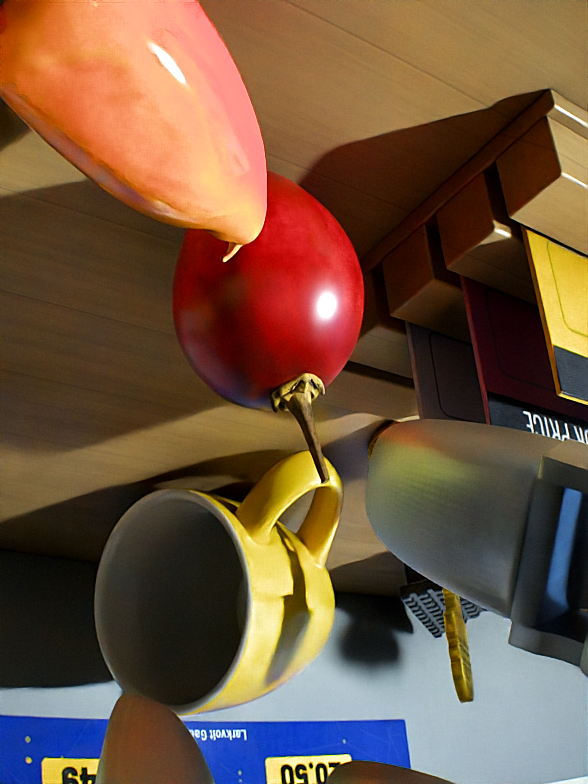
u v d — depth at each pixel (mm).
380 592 643
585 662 131
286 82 250
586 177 260
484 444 149
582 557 149
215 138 204
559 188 258
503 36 243
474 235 277
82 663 508
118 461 431
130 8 182
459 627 405
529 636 143
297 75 249
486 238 274
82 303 325
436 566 151
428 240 295
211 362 254
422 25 238
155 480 452
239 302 244
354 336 261
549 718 704
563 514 141
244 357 248
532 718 693
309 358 250
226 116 204
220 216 219
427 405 302
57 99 188
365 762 176
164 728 121
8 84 185
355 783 171
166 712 127
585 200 263
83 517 480
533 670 712
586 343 271
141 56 186
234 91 206
